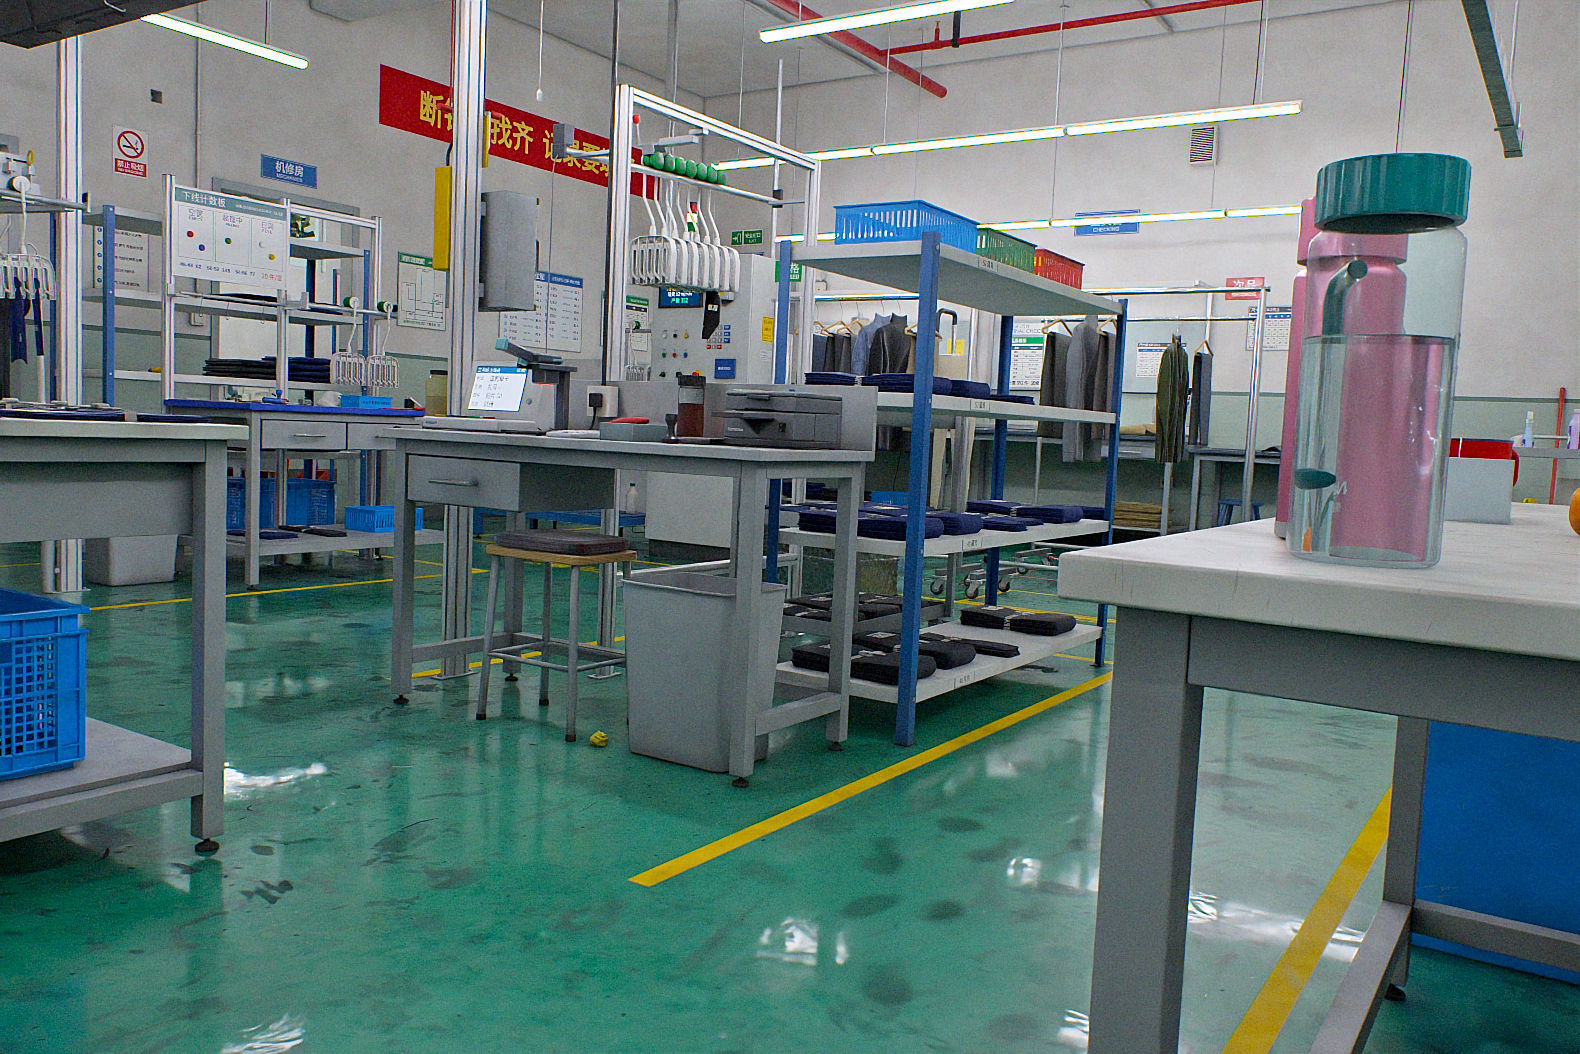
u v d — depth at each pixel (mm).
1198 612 609
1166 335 8988
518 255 3650
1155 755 648
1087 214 9308
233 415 5232
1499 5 7776
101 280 6893
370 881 2069
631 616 2897
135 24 6943
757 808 2558
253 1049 1514
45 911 1890
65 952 1754
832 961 1838
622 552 3136
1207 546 731
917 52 9635
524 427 3290
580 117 9953
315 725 3063
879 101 10263
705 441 2862
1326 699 600
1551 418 7709
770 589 2855
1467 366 7954
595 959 1809
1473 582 589
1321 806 2755
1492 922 1720
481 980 1726
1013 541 3598
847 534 2993
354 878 2079
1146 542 740
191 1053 1498
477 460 3119
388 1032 1570
